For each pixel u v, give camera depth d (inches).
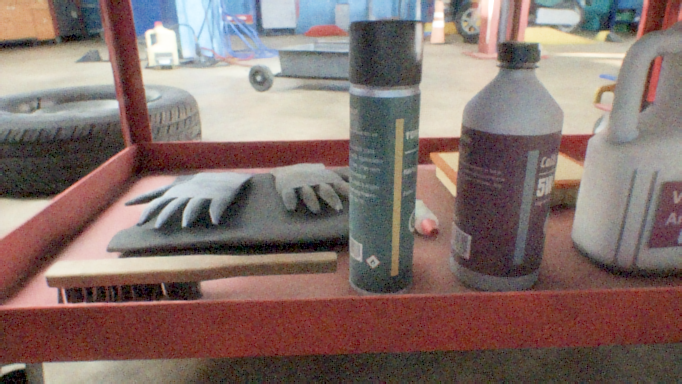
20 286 18.97
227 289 18.58
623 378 20.12
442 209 25.74
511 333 15.07
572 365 20.89
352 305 14.50
